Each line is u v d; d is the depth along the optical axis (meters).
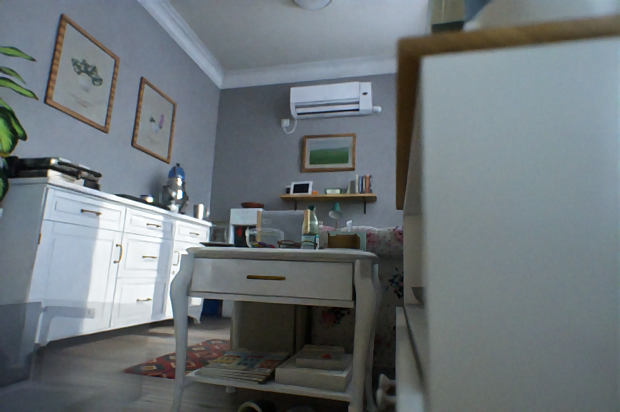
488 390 0.231
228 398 1.232
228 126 3.957
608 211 0.234
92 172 1.874
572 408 0.218
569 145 0.247
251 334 1.379
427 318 0.248
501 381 0.230
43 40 2.026
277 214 2.628
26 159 1.750
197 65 3.607
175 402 0.948
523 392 0.226
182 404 1.161
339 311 1.388
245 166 3.811
